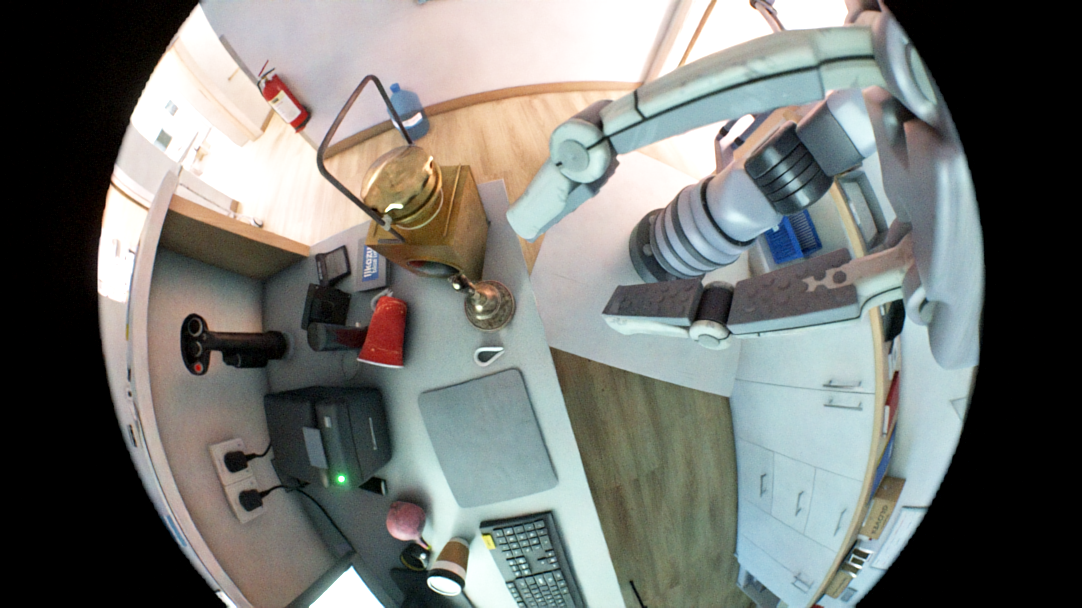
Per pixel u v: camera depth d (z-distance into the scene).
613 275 0.499
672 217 0.360
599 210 0.531
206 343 0.144
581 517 0.313
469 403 0.348
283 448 0.190
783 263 0.741
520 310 0.388
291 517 0.204
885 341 0.251
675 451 1.005
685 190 0.349
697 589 0.721
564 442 0.345
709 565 0.786
